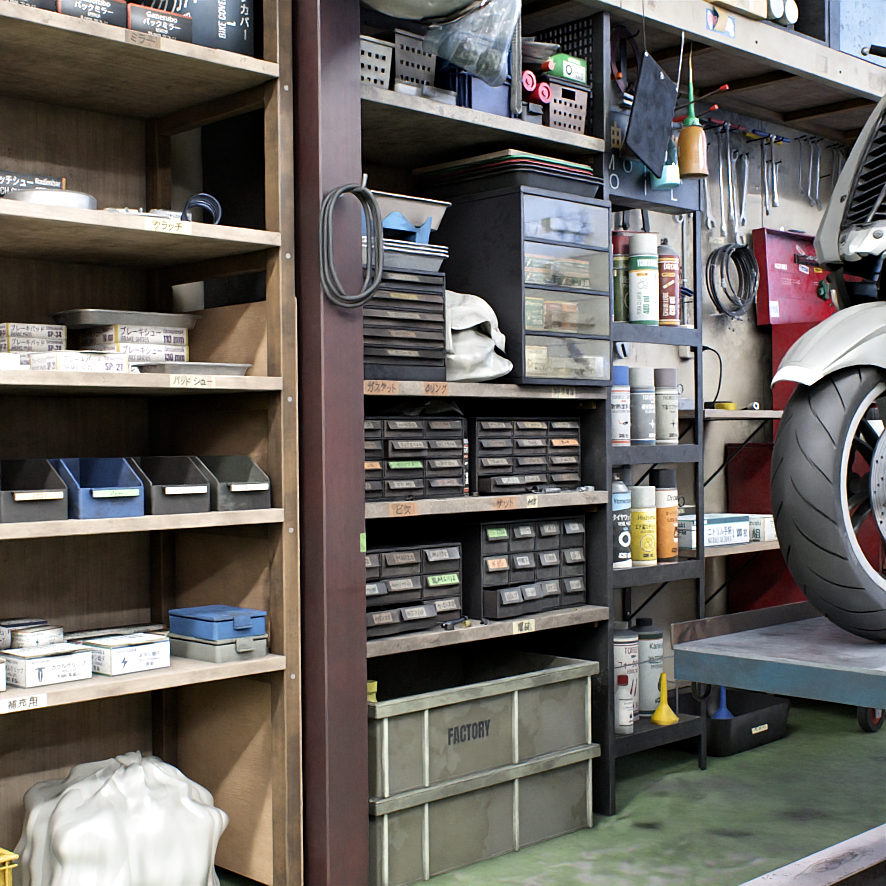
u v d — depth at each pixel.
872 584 1.885
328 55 2.175
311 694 2.192
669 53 3.214
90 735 2.360
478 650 2.887
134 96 2.265
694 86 3.571
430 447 2.451
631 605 3.440
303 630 2.206
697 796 2.883
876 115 2.177
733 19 2.998
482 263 2.599
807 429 1.858
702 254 3.663
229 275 2.286
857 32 3.388
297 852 2.176
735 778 3.031
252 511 2.113
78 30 1.907
